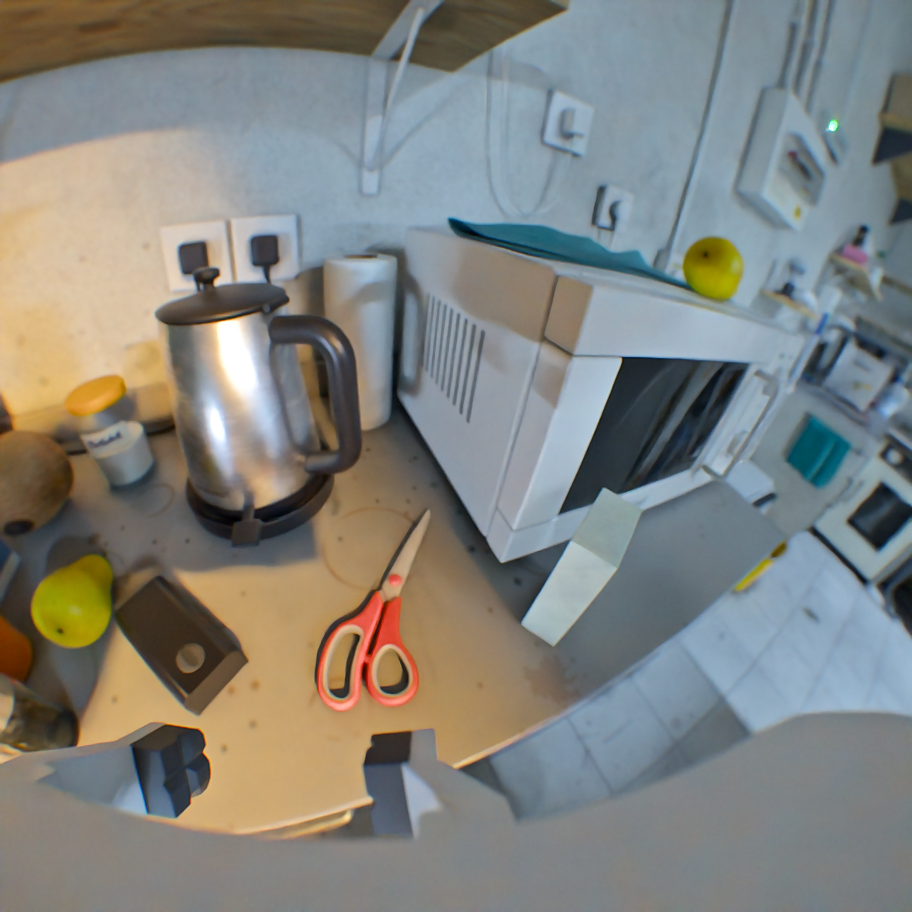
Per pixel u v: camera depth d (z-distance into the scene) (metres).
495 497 0.312
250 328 0.232
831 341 1.373
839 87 0.415
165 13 0.126
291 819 0.155
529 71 0.333
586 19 0.288
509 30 0.199
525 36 0.295
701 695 1.004
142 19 0.122
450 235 0.301
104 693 0.179
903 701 0.834
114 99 0.190
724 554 0.375
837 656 1.080
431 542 0.350
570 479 0.276
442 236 0.310
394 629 0.264
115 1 0.089
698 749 0.852
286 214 0.366
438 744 0.208
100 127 0.201
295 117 0.293
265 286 0.261
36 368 0.312
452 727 0.219
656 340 0.212
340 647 0.255
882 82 0.404
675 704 0.984
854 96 0.439
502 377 0.265
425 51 0.258
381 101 0.311
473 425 0.324
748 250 0.721
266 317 0.240
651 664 1.108
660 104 0.405
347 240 0.420
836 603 1.327
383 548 0.337
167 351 0.220
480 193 0.441
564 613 0.248
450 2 0.165
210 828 0.137
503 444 0.282
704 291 0.292
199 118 0.249
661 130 0.441
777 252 0.774
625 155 0.460
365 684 0.236
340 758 0.192
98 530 0.287
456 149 0.386
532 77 0.340
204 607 0.257
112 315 0.336
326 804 0.167
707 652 1.142
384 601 0.288
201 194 0.306
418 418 0.466
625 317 0.188
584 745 0.888
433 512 0.382
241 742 0.185
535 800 0.759
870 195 0.776
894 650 1.059
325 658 0.236
